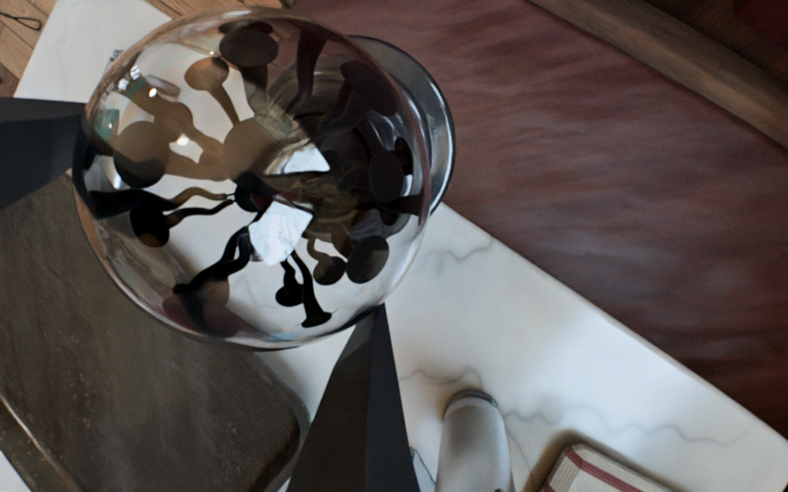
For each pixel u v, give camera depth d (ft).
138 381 1.128
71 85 1.158
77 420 1.196
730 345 1.530
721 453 0.778
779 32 1.113
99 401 1.169
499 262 0.872
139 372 1.125
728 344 1.532
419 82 0.497
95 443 1.181
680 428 0.797
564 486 0.796
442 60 1.762
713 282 1.537
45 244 1.197
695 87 1.621
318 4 1.898
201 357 1.070
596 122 1.618
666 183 1.564
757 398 1.510
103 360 1.157
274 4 3.637
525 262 0.861
